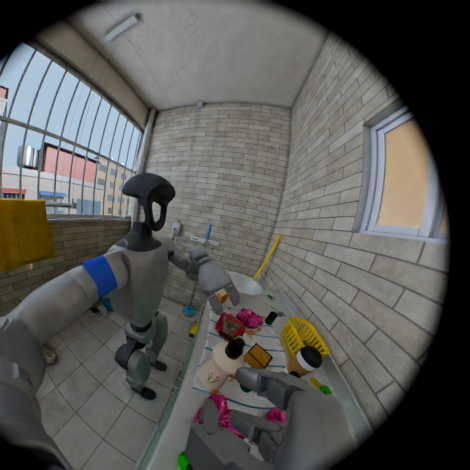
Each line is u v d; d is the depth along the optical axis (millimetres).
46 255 382
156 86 641
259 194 937
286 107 563
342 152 220
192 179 1124
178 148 1081
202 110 866
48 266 646
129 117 869
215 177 1041
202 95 725
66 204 424
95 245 1067
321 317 278
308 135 426
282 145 725
